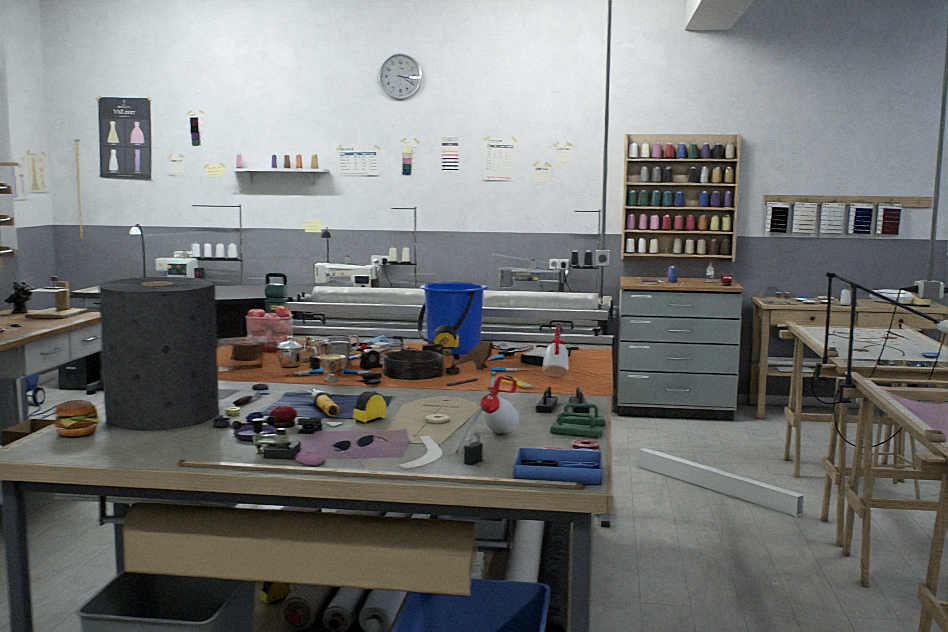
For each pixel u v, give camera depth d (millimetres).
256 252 7163
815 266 6625
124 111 7137
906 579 3884
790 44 6430
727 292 6625
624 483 5056
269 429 2666
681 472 5112
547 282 6445
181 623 2527
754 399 6764
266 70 6944
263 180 7072
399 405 2999
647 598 3691
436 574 2383
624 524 4466
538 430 2723
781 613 3574
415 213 6814
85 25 7079
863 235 6551
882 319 6189
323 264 6674
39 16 7106
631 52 6578
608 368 3586
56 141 7247
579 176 6753
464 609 2818
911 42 6326
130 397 2674
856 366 4176
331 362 3287
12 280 5008
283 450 2424
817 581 3858
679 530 4397
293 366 3534
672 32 6522
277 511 2483
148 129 7133
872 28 6345
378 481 2264
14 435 4753
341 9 6804
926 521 4538
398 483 2250
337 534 2412
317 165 6894
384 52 6809
